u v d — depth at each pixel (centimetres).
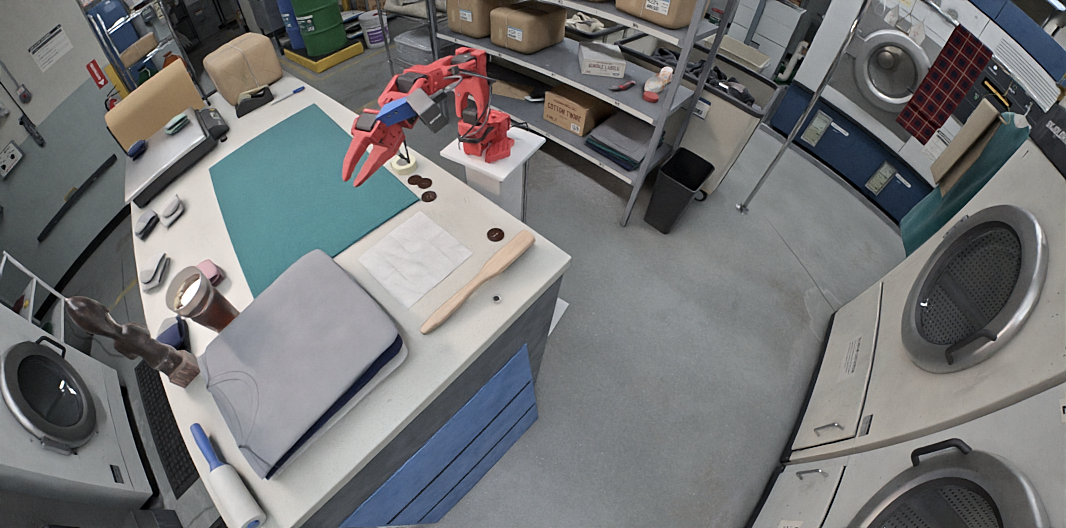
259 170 76.6
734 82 154.7
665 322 158.1
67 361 76.9
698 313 160.9
